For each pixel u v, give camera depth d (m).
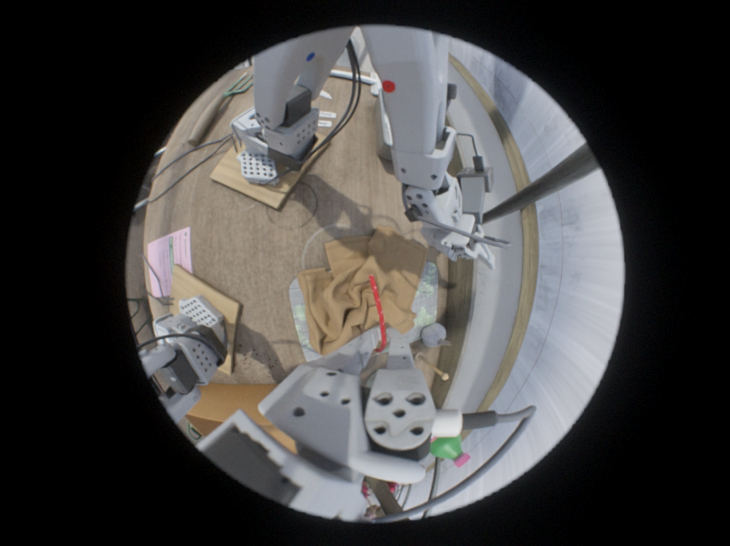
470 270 0.253
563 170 0.086
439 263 0.297
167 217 0.070
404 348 0.077
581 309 0.104
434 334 0.260
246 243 0.154
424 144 0.054
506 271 0.494
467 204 0.132
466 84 0.263
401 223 0.250
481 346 0.659
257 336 0.169
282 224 0.174
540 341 0.230
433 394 0.344
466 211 0.135
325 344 0.193
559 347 0.148
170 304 0.081
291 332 0.192
